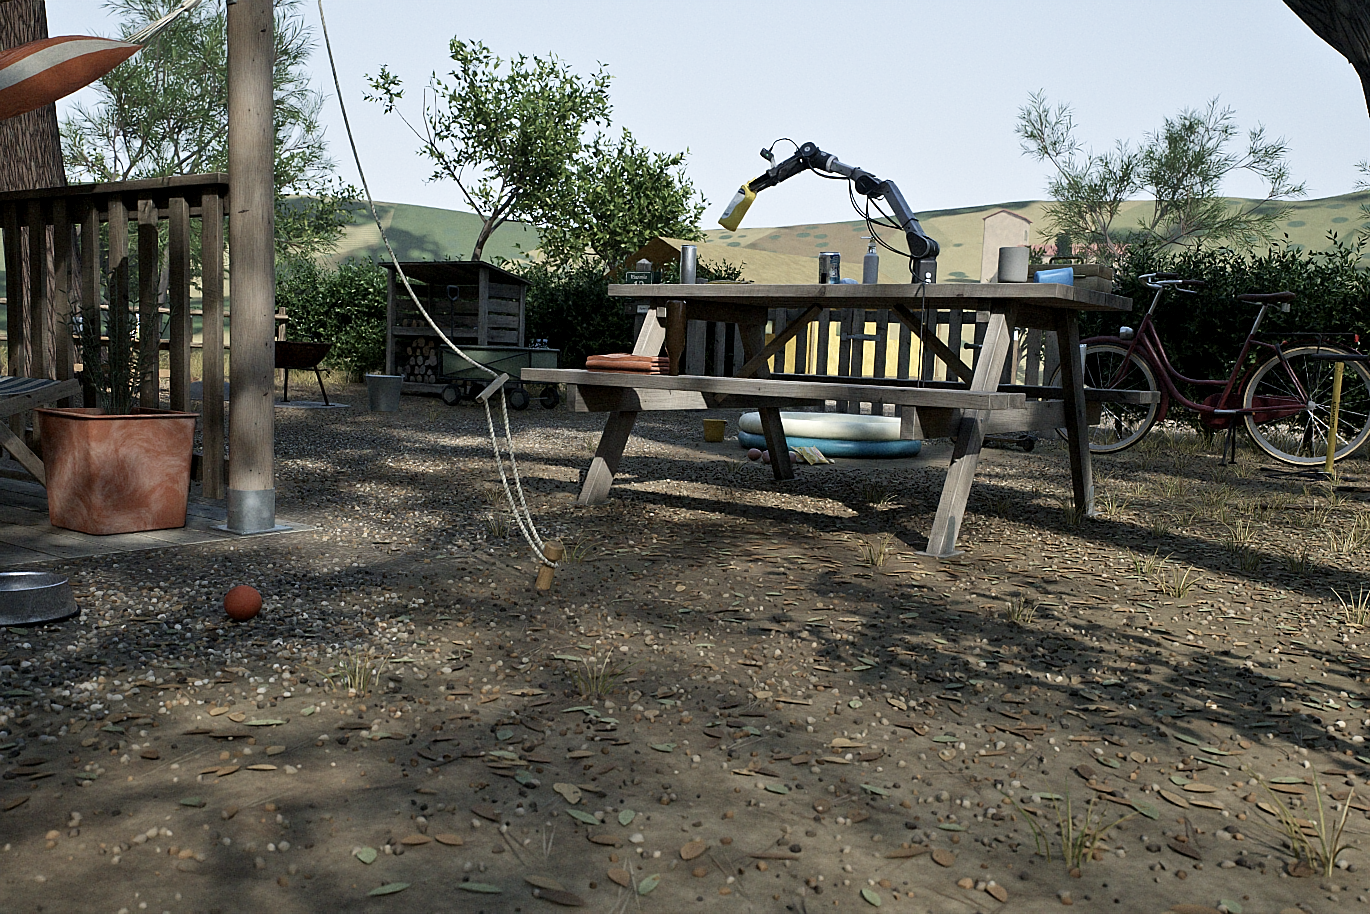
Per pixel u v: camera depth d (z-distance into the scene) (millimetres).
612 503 3896
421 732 1548
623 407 3890
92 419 2857
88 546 2773
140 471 2968
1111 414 8668
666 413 9662
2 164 10191
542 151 36675
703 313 4207
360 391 11402
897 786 1417
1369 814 1406
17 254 3703
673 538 3209
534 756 1468
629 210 40695
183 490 3070
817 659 1996
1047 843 1220
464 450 5651
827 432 6043
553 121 37429
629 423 3989
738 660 1959
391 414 8151
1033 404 3698
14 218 3692
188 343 3188
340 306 13799
